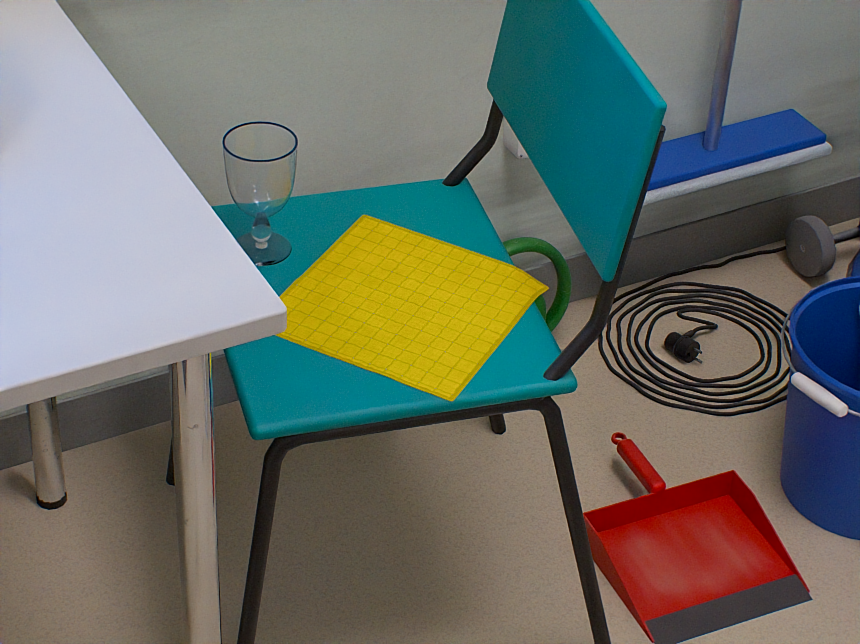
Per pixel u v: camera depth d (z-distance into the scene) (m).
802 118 2.794
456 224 2.203
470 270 2.125
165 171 1.750
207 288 1.602
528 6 2.084
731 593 2.350
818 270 2.872
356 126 2.444
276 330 1.589
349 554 2.381
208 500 1.744
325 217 2.202
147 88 2.248
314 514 2.438
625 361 2.728
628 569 2.376
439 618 2.297
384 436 2.572
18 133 1.793
